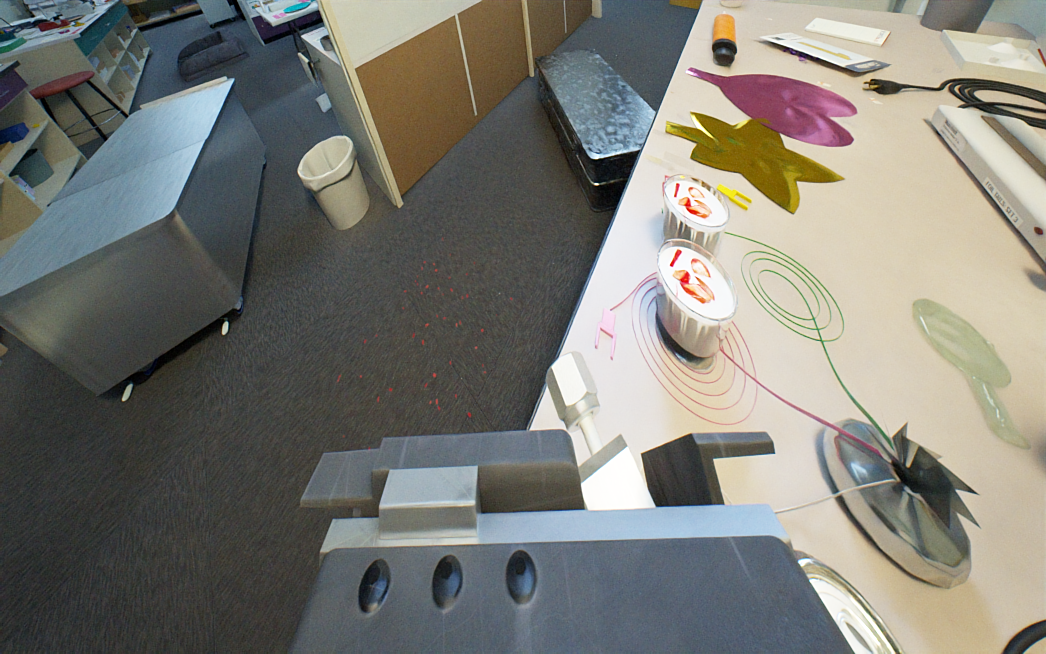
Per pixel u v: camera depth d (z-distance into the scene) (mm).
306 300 1148
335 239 1350
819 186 459
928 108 553
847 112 573
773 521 59
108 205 940
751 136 555
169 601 659
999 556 213
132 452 865
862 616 165
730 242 410
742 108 619
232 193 1269
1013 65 604
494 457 70
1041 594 201
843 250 383
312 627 53
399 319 1050
